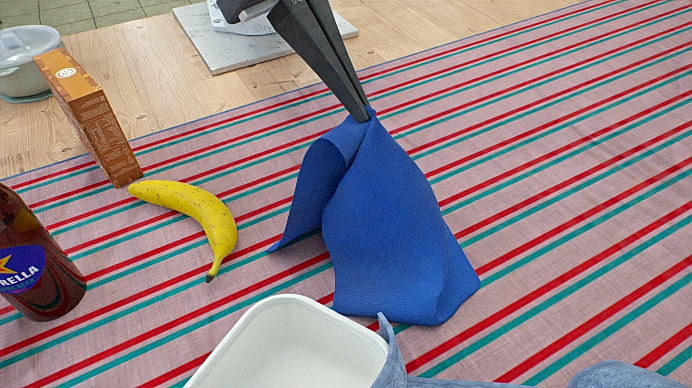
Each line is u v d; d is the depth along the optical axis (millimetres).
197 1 2966
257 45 785
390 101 674
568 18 860
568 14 873
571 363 387
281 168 573
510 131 617
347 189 390
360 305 416
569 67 733
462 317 420
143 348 405
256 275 458
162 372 389
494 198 528
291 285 449
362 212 405
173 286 451
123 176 548
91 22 2770
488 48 783
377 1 936
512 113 647
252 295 442
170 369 391
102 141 507
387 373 307
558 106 657
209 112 665
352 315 418
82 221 515
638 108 649
